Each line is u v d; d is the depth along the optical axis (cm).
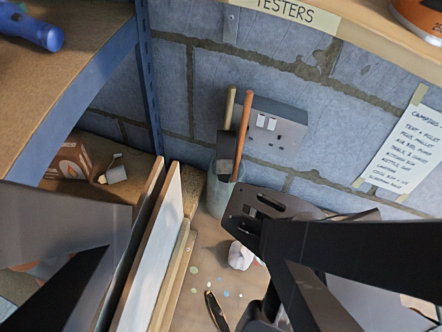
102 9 34.0
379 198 52.0
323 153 48.1
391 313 10.0
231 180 53.1
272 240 7.5
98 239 5.3
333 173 51.2
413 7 16.5
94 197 56.1
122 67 47.2
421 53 15.2
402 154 40.9
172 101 50.3
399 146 39.9
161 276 41.2
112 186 58.3
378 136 40.6
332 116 41.4
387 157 42.8
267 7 17.4
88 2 35.7
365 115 38.7
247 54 38.3
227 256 52.0
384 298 10.3
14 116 21.0
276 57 37.1
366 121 39.5
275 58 37.3
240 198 23.9
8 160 18.2
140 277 29.4
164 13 36.7
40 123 21.1
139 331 33.2
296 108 42.3
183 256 50.0
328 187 54.9
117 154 62.2
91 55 27.0
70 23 31.6
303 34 33.1
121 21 31.8
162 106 52.1
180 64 43.2
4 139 19.4
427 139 36.4
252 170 58.6
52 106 22.3
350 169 48.8
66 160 51.1
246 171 59.6
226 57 39.7
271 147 46.2
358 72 34.0
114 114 58.7
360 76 34.3
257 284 49.2
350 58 33.0
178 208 43.5
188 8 35.2
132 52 43.9
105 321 26.1
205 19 35.9
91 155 62.4
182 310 45.2
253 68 39.8
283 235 6.8
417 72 16.2
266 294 20.1
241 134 43.8
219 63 40.9
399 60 16.3
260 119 41.4
